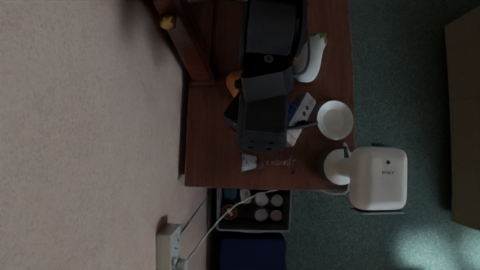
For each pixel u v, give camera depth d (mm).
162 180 541
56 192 205
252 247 1296
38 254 183
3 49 150
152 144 472
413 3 1615
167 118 569
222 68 700
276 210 1424
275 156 683
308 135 686
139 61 388
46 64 188
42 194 188
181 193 733
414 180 1525
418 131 1549
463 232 1499
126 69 343
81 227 242
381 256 1491
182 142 733
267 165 681
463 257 1487
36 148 181
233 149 684
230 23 710
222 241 1299
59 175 209
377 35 1596
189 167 681
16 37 159
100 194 283
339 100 693
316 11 713
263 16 223
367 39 1594
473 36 1333
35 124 180
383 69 1579
